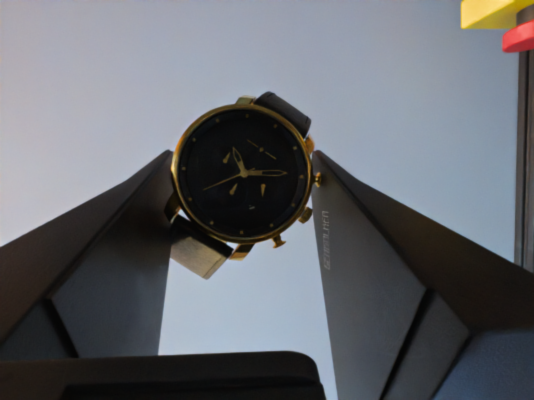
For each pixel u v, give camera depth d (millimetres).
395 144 277
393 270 54
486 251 53
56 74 210
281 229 87
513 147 308
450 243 55
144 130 227
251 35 237
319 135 259
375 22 259
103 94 218
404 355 53
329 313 91
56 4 206
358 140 268
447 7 273
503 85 296
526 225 312
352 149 268
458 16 276
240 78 239
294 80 249
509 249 323
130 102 223
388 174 279
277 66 244
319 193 97
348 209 73
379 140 273
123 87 221
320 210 96
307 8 244
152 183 81
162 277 91
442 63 278
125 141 225
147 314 79
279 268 265
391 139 275
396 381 56
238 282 258
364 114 266
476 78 288
